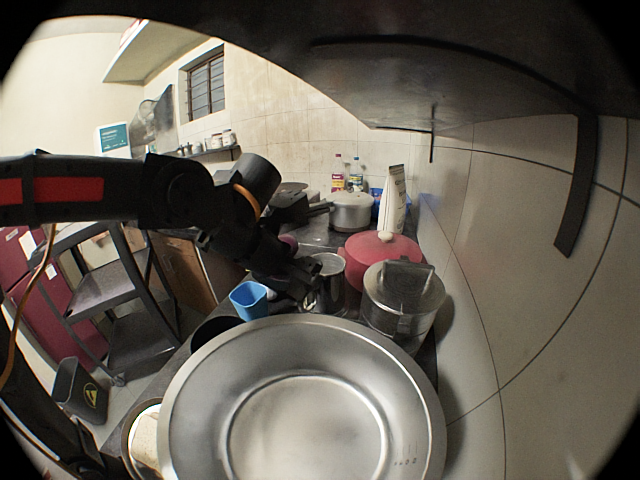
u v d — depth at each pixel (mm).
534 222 120
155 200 121
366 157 1074
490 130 191
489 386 136
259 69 953
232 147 1196
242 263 234
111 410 553
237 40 60
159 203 125
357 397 224
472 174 273
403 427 143
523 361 100
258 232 233
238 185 189
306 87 958
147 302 780
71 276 891
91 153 925
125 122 1070
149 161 109
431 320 254
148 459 110
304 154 1176
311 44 75
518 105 90
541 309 97
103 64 587
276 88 1002
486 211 226
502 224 182
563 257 79
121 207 101
